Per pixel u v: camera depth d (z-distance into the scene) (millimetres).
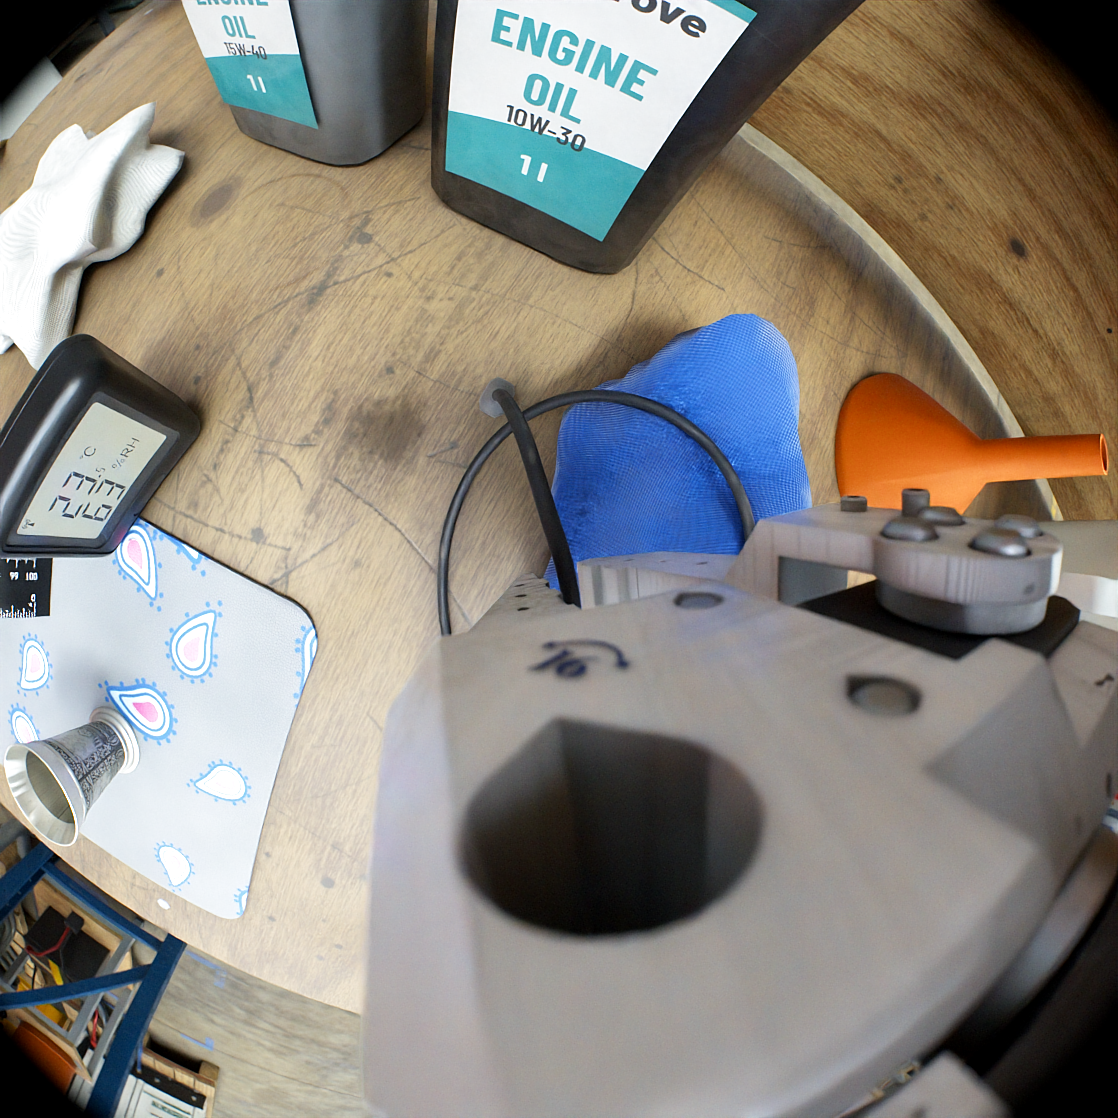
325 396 161
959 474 170
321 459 163
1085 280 102
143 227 122
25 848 659
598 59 69
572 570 94
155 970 660
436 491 173
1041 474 130
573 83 80
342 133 125
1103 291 96
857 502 52
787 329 201
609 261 164
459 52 75
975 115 79
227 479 155
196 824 156
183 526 151
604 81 76
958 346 1351
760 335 136
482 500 177
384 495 169
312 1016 1005
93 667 141
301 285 153
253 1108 947
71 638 137
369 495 168
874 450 195
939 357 231
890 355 219
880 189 159
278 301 152
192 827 156
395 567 172
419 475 171
